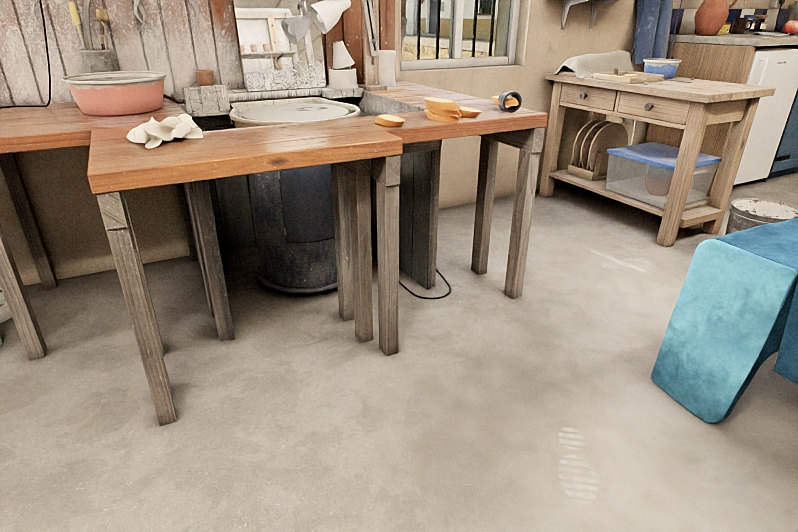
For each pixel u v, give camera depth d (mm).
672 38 3180
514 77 2852
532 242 2543
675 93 2247
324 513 1167
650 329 1844
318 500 1198
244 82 2210
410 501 1195
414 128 1517
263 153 1239
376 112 2169
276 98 2171
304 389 1551
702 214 2499
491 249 2468
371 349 1735
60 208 2090
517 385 1567
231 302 2018
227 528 1133
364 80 2450
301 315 1931
